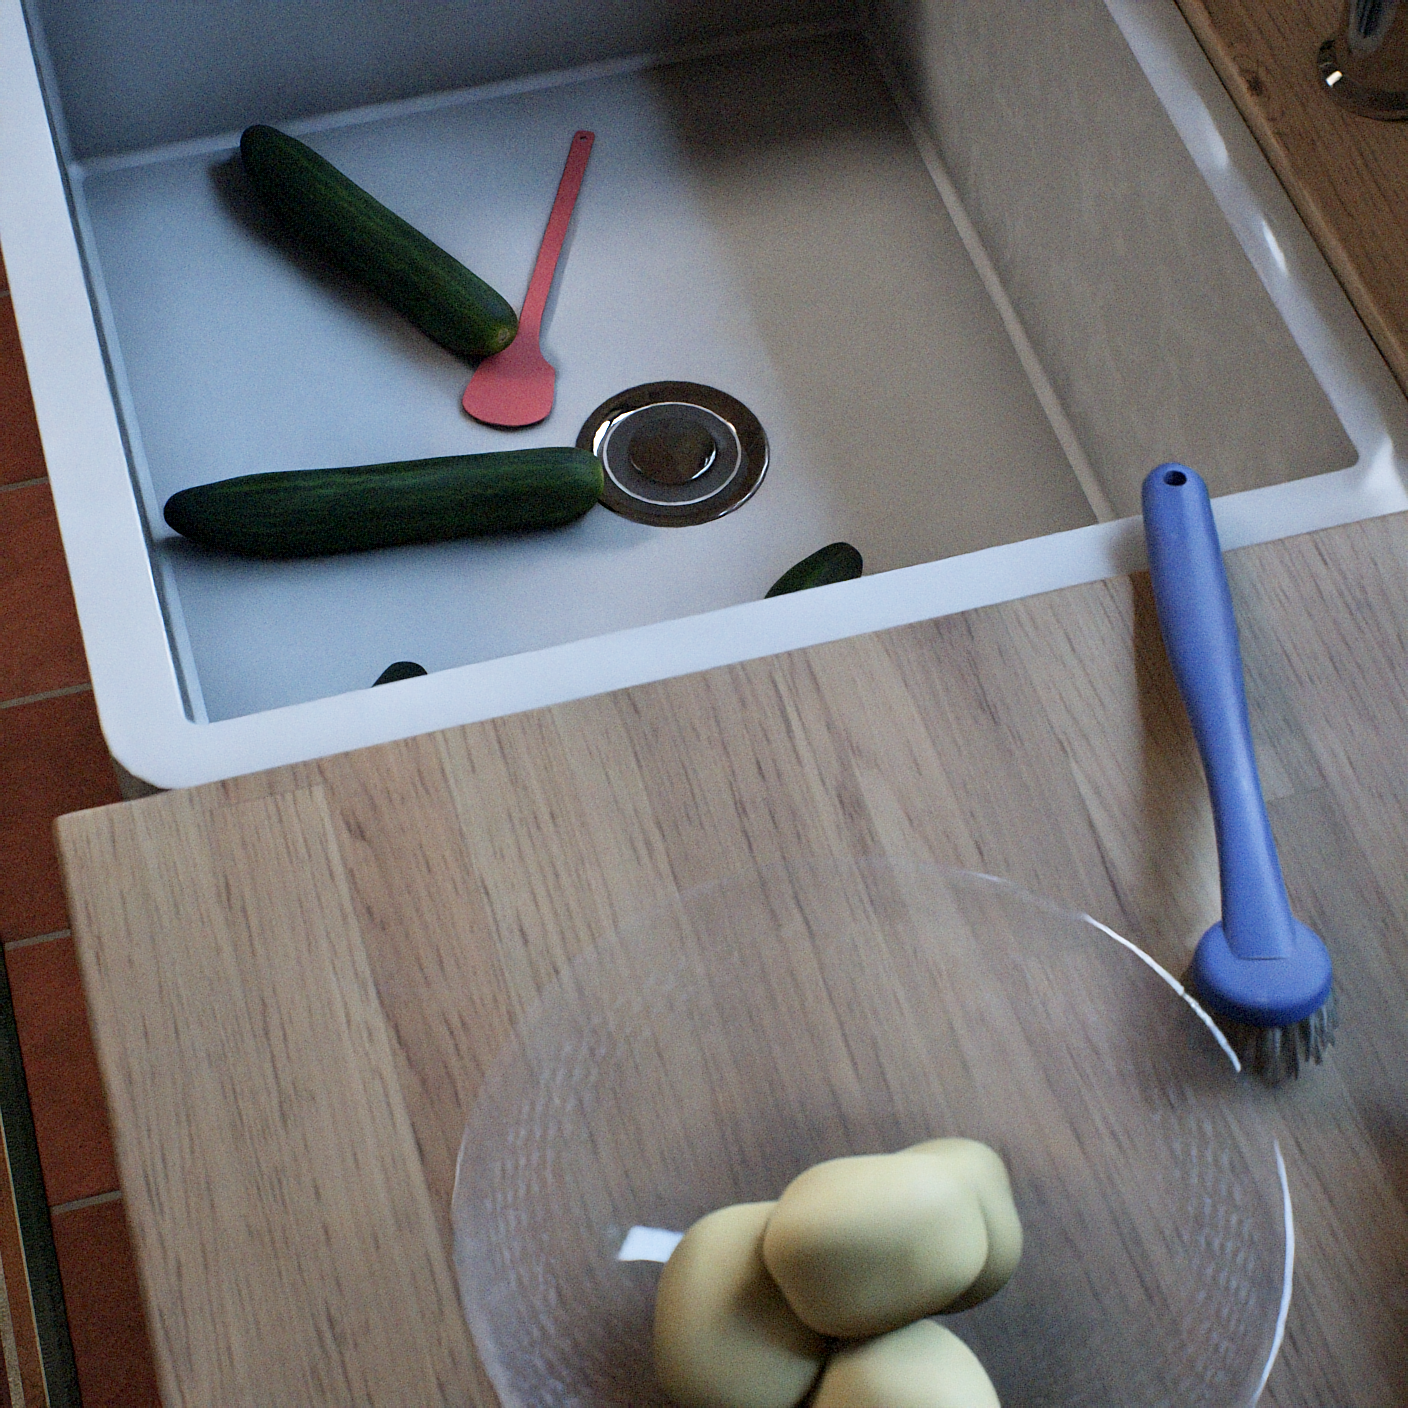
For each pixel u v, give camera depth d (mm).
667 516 1370
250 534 1334
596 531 1366
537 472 1340
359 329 1443
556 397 1416
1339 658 1019
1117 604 1033
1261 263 1148
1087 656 1019
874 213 1492
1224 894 919
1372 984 941
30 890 2048
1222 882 922
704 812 980
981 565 1057
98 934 951
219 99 1502
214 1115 912
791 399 1416
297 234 1465
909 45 1519
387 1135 908
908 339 1440
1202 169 1179
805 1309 809
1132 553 1060
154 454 1394
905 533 1366
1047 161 1353
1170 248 1229
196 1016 933
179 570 1352
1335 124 1180
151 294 1457
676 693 1009
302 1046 926
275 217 1489
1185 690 982
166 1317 871
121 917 955
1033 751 995
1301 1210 893
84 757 2116
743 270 1468
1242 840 927
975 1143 855
